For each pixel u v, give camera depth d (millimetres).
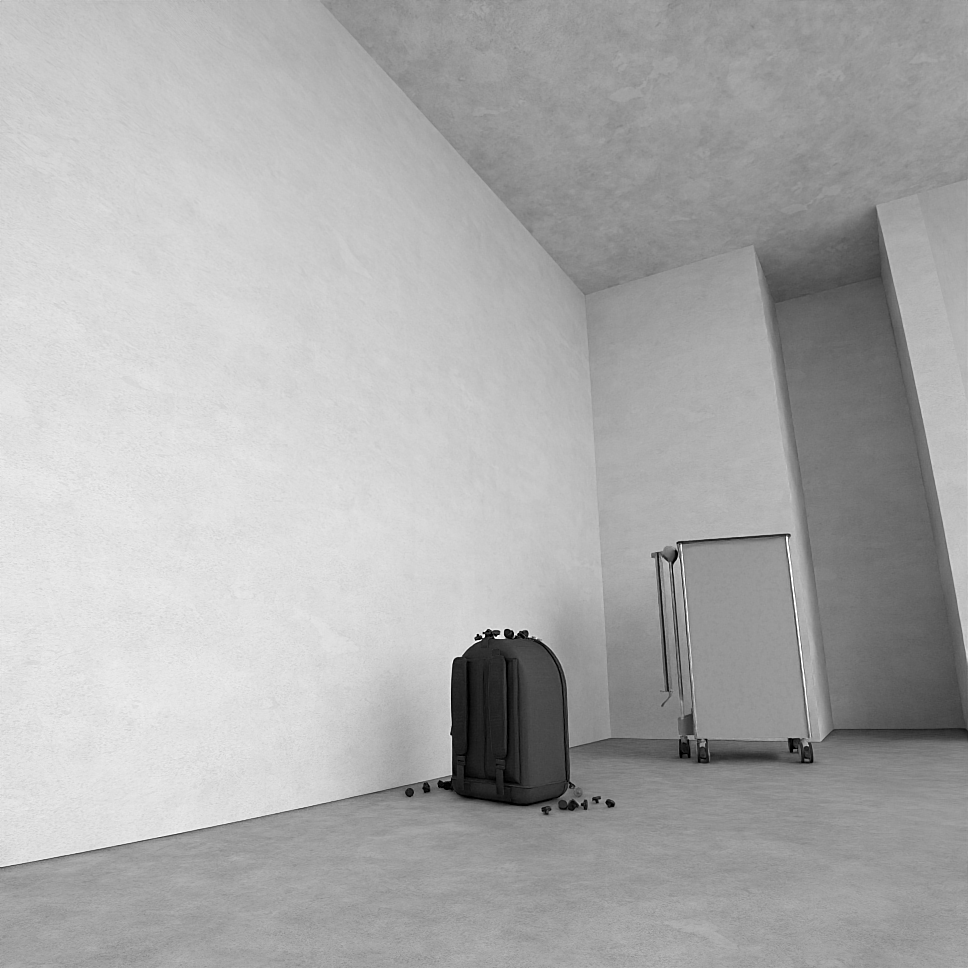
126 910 982
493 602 2839
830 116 2960
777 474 3550
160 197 1707
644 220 3690
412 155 2821
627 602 3823
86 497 1434
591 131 3064
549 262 3981
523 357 3463
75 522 1406
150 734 1475
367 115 2576
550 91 2843
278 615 1845
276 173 2094
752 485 3606
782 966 768
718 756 2768
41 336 1397
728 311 3891
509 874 1184
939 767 2215
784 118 2978
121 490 1507
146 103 1705
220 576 1703
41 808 1256
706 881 1111
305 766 1841
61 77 1506
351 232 2383
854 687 3795
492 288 3278
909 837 1329
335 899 1052
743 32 2556
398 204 2672
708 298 3974
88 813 1330
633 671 3717
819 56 2654
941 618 3646
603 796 1935
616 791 2012
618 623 3823
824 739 3268
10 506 1298
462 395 2878
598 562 3922
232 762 1644
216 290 1825
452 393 2810
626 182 3396
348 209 2387
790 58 2668
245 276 1923
